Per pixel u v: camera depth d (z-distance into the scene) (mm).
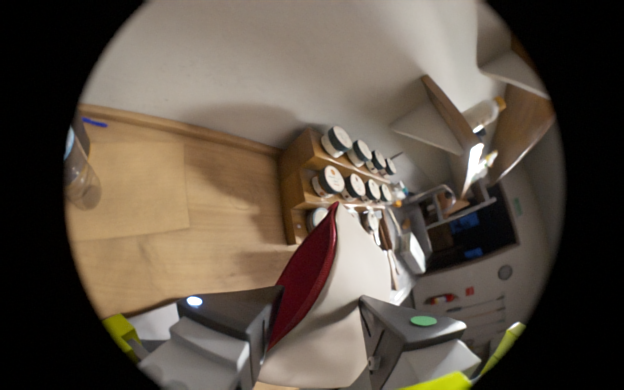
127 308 106
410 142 538
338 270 75
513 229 1389
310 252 129
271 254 327
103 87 112
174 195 234
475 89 300
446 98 241
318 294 66
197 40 150
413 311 53
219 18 134
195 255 227
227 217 297
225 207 302
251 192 357
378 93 324
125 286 120
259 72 238
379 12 159
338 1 144
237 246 287
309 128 361
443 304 1979
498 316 1148
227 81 235
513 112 291
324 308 65
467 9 110
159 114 234
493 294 1372
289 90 288
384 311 57
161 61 149
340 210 129
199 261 227
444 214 1403
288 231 365
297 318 60
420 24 169
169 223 212
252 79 247
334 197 406
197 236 243
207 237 255
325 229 132
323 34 195
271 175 415
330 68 257
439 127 325
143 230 175
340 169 412
